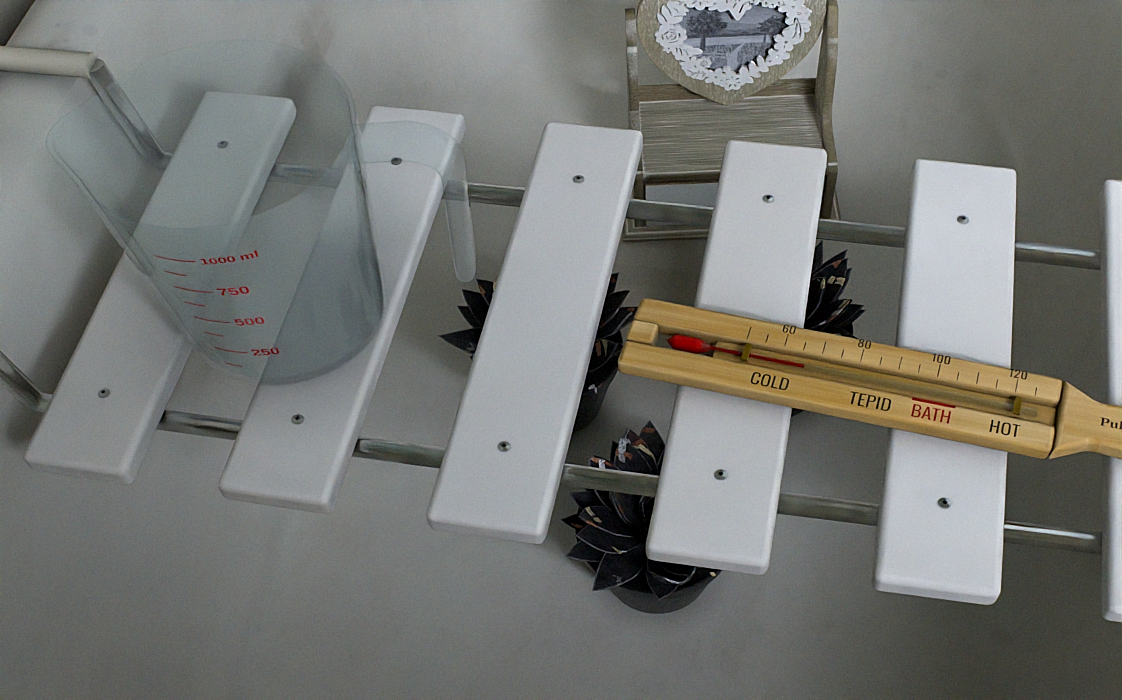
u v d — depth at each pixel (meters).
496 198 0.771
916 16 1.291
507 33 1.291
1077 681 0.867
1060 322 1.061
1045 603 0.937
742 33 1.085
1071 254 0.726
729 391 0.660
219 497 0.952
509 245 0.727
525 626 0.972
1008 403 0.647
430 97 1.220
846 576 0.982
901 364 0.657
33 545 0.748
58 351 0.760
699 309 0.682
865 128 1.230
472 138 1.237
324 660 0.961
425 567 1.002
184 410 0.908
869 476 1.028
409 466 1.051
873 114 1.239
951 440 0.645
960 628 0.950
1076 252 0.726
